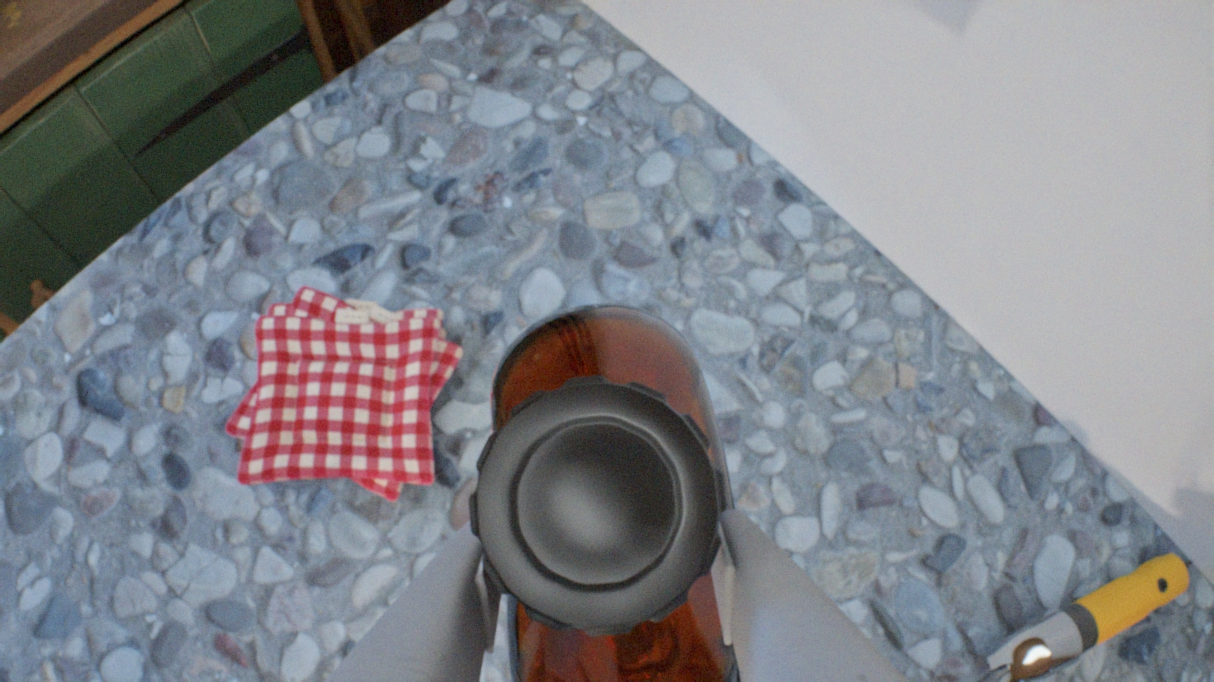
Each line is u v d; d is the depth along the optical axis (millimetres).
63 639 531
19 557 549
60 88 1130
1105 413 600
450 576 105
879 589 595
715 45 679
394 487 565
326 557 576
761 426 636
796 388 650
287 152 698
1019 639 544
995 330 648
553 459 98
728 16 640
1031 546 614
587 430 99
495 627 113
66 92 744
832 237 703
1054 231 528
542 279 669
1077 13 403
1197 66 363
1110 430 607
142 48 772
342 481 597
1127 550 617
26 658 521
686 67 733
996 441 645
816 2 557
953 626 587
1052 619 548
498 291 662
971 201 574
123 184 892
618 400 100
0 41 666
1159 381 531
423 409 576
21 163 745
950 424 647
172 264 651
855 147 635
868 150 625
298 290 614
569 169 709
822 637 86
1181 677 577
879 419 645
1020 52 453
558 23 771
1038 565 608
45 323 623
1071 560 611
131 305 635
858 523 613
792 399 646
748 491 617
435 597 99
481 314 654
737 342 661
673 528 96
